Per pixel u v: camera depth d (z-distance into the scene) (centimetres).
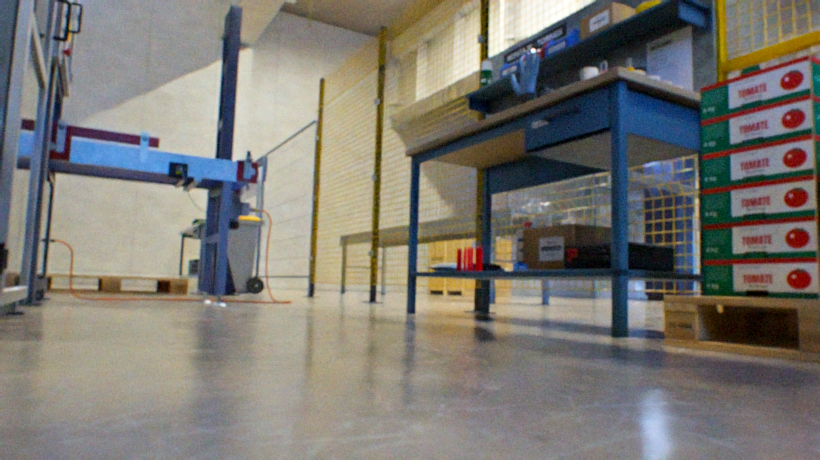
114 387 72.5
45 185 271.0
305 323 202.1
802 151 142.7
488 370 99.5
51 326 155.2
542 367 105.6
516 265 234.4
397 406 67.1
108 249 917.2
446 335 170.6
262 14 931.4
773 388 88.6
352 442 51.1
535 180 295.8
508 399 73.6
